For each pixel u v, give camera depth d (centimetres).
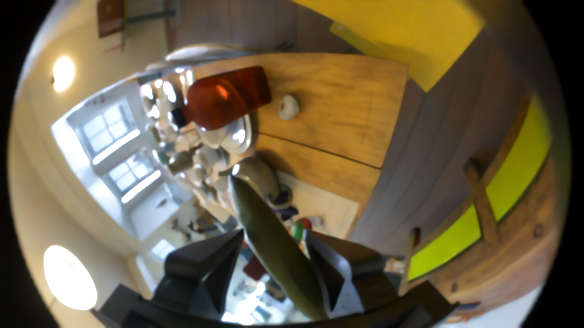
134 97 221.1
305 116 32.3
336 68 23.5
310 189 44.0
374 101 23.1
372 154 28.5
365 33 22.8
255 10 85.5
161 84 64.6
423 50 18.5
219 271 8.5
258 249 11.3
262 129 41.4
